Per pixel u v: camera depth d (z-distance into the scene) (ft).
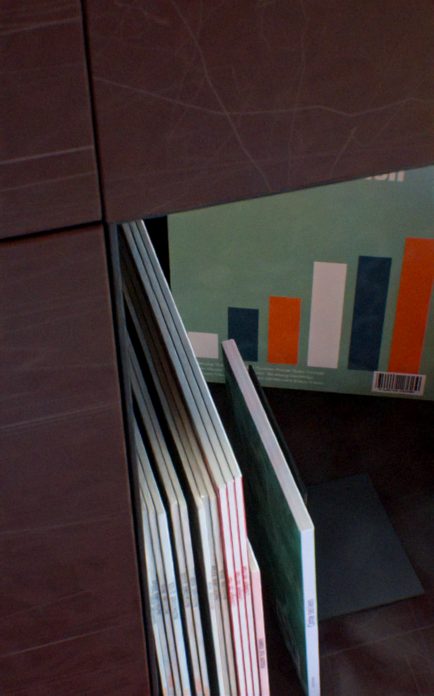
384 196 2.620
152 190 1.150
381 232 2.693
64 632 1.645
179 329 1.871
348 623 2.600
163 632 1.893
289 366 3.045
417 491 2.859
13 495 1.409
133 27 1.020
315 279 2.821
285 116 1.133
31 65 1.018
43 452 1.371
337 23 1.076
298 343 2.982
